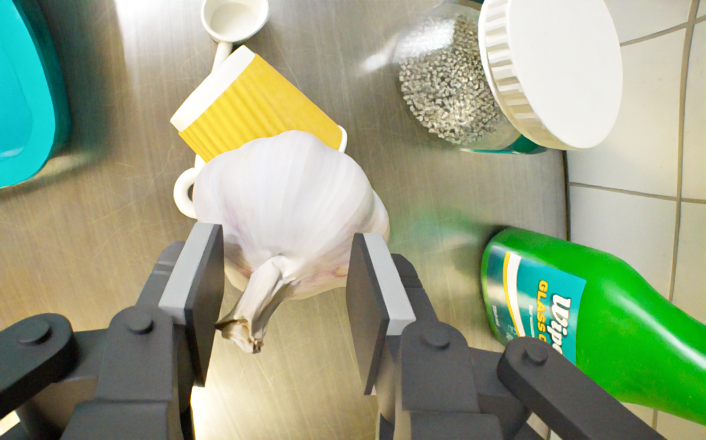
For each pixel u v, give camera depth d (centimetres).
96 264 19.2
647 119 20.8
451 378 5.7
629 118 22.2
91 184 18.5
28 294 17.8
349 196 10.3
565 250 21.5
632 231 24.1
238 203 9.9
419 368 5.9
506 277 24.8
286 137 10.5
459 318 28.2
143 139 19.2
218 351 22.5
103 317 19.7
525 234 25.6
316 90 22.1
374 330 7.5
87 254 18.9
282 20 20.7
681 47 18.1
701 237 19.2
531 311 22.8
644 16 19.3
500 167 27.4
